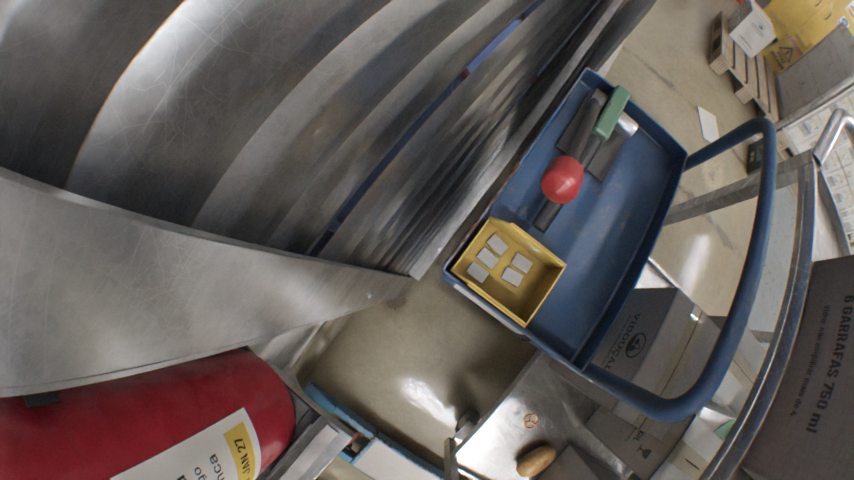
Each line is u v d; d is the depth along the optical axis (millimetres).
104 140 59
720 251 922
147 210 91
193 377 198
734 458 109
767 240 156
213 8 67
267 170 156
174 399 156
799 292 127
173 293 91
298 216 226
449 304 931
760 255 155
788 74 799
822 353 82
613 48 402
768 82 916
